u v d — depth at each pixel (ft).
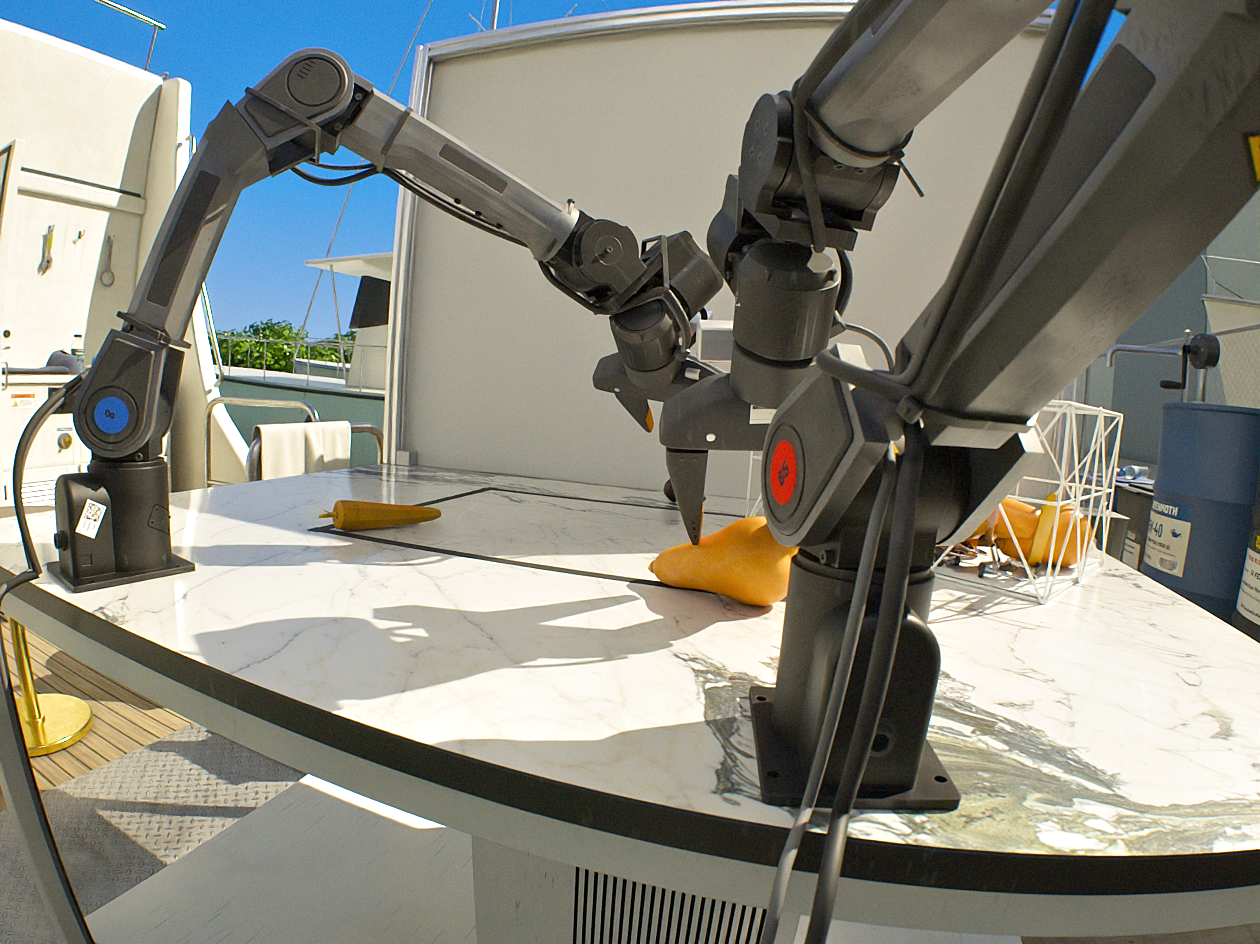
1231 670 1.059
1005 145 0.405
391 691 0.988
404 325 3.796
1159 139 0.347
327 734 0.903
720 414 1.324
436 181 1.652
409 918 2.297
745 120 3.129
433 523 2.280
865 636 0.728
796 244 1.275
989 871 0.626
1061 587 1.703
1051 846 0.616
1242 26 0.253
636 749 0.876
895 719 0.733
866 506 0.790
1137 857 0.568
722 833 0.723
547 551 1.996
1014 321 0.524
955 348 0.547
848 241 1.083
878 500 0.684
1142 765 0.762
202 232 1.350
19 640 3.893
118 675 1.143
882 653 0.569
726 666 1.188
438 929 2.259
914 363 0.605
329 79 1.369
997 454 0.758
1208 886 0.532
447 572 1.691
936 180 2.873
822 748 0.654
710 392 1.339
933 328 0.559
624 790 0.771
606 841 0.809
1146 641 1.279
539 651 1.213
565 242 1.783
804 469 0.803
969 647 1.291
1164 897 0.580
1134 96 0.353
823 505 0.758
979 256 0.467
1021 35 2.637
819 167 0.972
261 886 2.308
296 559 1.676
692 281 1.931
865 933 2.301
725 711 1.004
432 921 2.301
